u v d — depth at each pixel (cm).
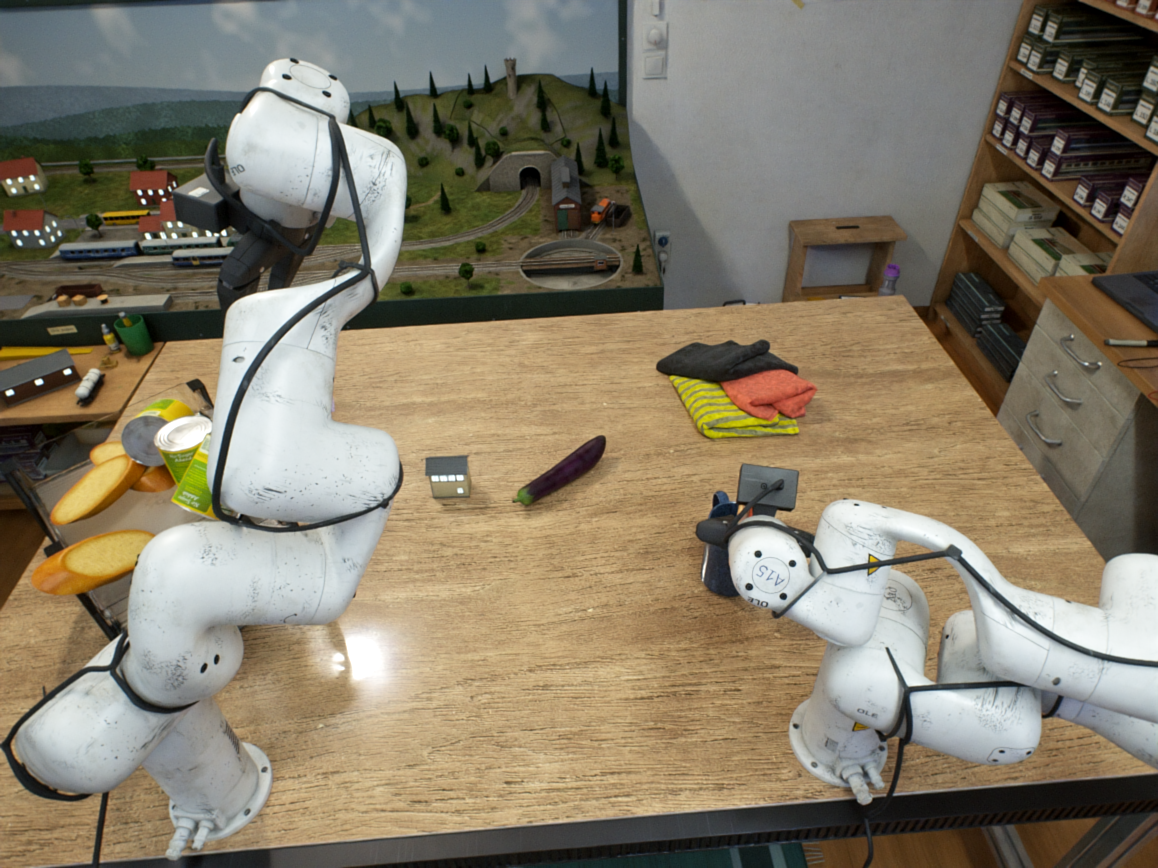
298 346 57.6
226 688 111.3
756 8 253.6
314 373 58.4
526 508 136.8
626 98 268.5
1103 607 69.1
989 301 298.8
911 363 166.2
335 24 250.5
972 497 135.4
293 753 103.4
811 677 109.6
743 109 274.7
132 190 240.6
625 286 197.3
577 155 243.9
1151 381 173.4
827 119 278.5
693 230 304.5
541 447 149.2
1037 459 220.0
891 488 137.7
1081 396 199.7
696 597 120.9
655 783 98.8
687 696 108.0
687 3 251.7
